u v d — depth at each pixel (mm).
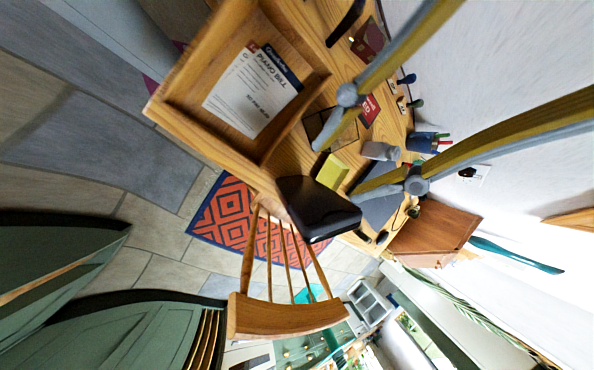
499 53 195
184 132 183
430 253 568
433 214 652
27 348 620
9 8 416
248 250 336
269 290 309
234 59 168
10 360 604
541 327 669
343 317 351
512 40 186
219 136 205
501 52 194
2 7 415
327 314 345
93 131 508
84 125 497
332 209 145
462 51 207
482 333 1393
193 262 992
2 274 418
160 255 846
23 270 429
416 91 320
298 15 177
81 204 577
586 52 181
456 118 293
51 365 614
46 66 445
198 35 142
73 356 632
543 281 620
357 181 371
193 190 821
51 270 440
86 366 627
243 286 249
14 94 450
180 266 949
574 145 236
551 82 198
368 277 2879
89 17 222
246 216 1049
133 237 719
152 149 625
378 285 3617
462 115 278
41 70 446
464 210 544
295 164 287
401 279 2292
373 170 365
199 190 838
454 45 207
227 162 231
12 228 482
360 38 205
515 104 222
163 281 921
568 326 653
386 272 2589
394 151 268
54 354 626
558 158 254
